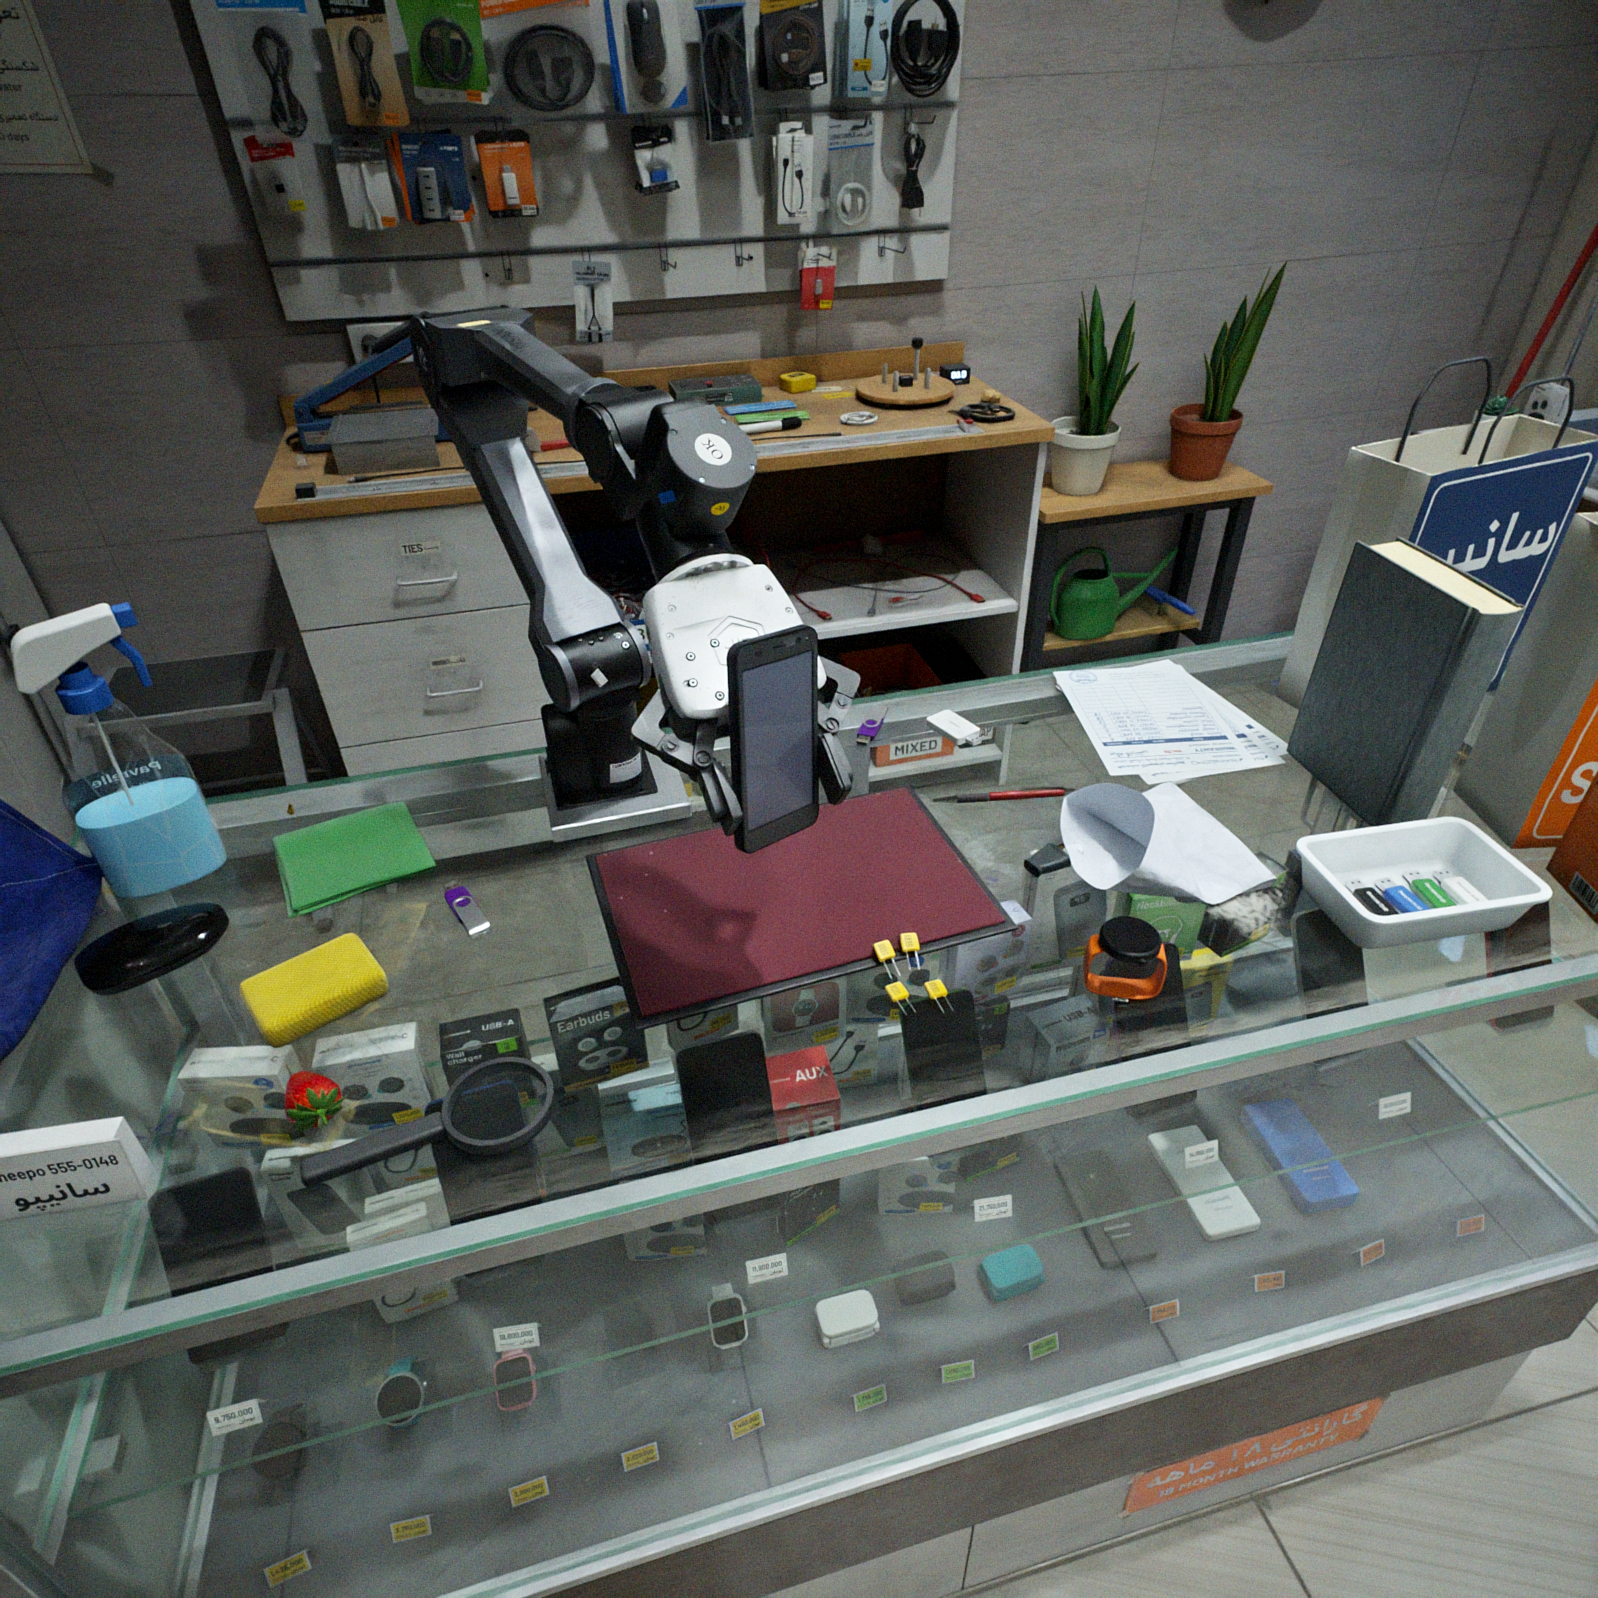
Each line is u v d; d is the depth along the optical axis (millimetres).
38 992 803
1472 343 2875
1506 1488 1383
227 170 1967
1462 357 2892
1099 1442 1093
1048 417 2665
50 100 1856
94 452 2164
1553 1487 1384
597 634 925
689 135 2095
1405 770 910
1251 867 889
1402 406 2930
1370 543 1001
